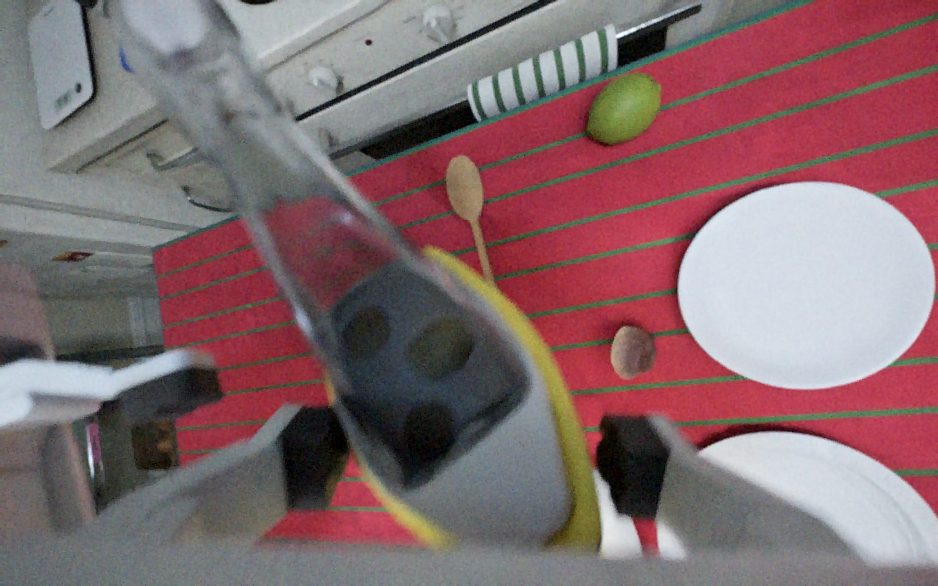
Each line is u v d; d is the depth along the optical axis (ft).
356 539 1.823
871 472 1.070
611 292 1.382
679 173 1.296
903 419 1.096
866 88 1.114
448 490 0.237
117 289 4.360
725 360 1.165
